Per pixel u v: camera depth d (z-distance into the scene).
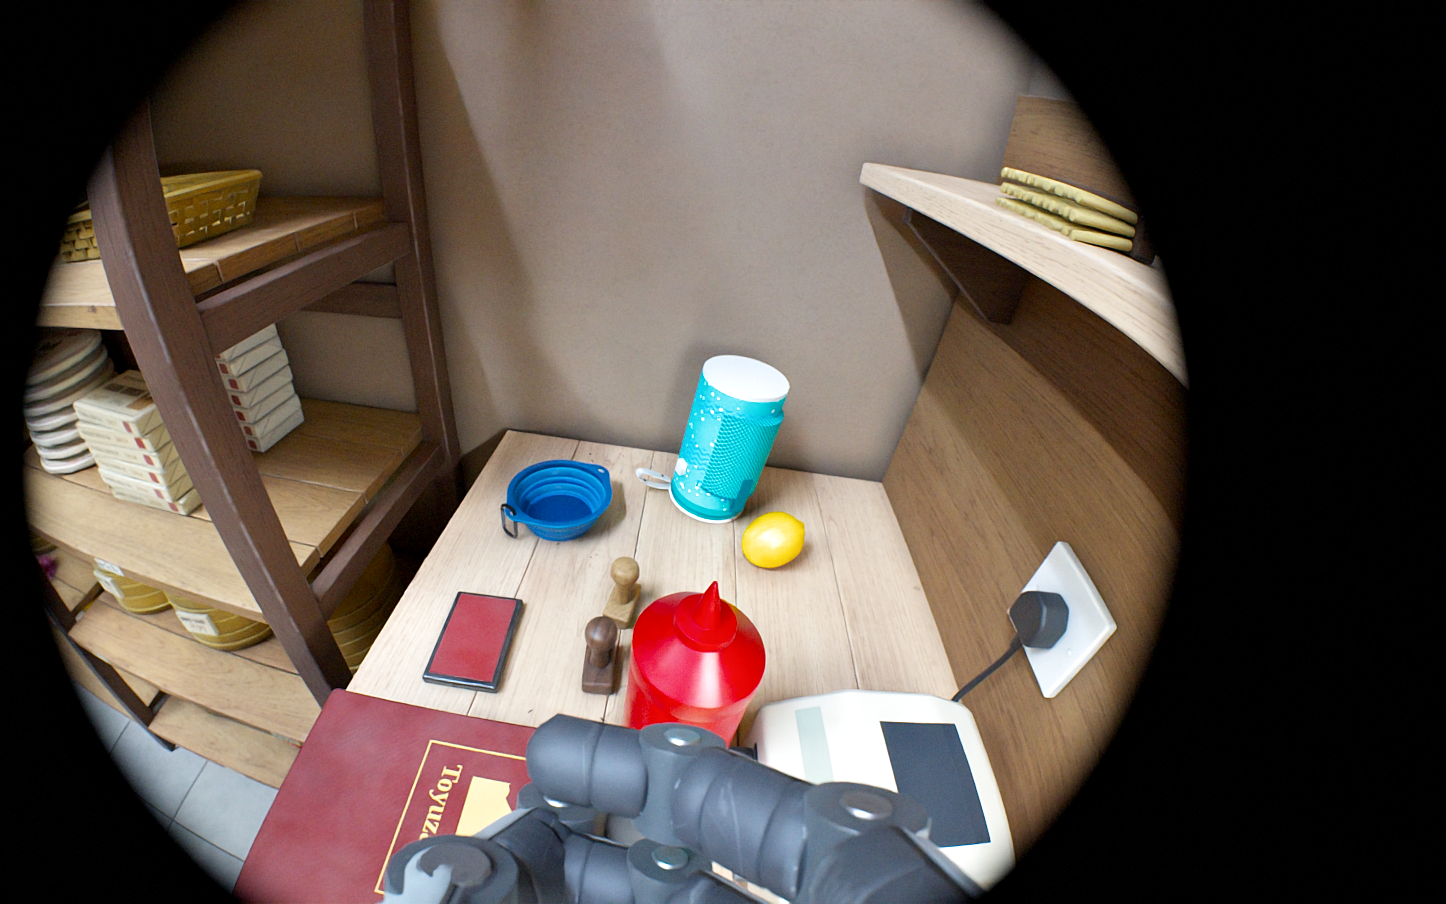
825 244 0.593
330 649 0.567
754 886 0.306
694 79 0.522
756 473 0.595
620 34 0.508
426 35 0.536
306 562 0.570
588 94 0.548
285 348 0.827
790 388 0.706
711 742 0.088
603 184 0.602
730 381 0.560
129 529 0.581
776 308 0.648
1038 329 0.417
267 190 0.674
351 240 0.539
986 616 0.441
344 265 0.517
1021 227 0.236
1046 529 0.379
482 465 0.892
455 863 0.074
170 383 0.338
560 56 0.530
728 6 0.475
